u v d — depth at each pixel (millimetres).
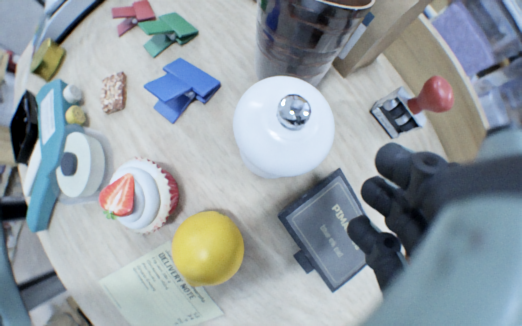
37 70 143
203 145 184
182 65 177
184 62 179
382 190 68
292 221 166
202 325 171
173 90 156
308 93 88
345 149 187
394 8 79
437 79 93
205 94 171
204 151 184
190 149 184
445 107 95
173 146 184
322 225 166
